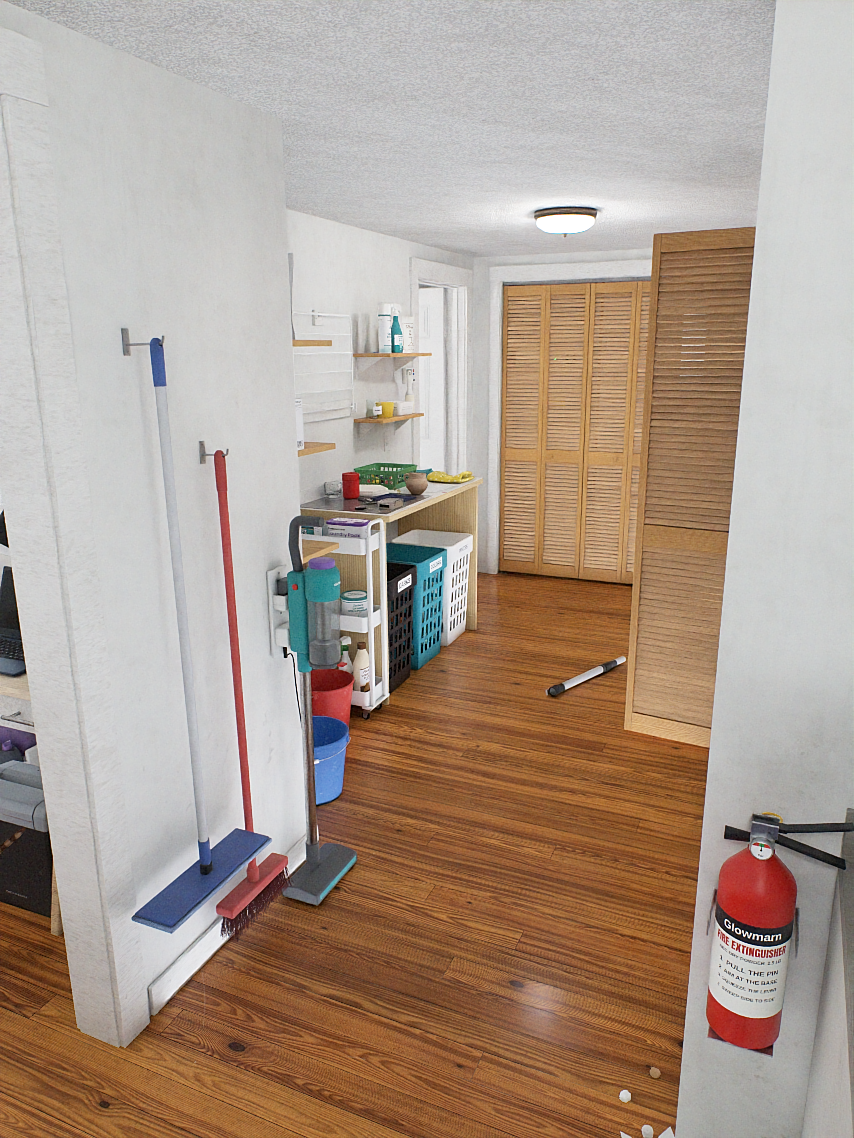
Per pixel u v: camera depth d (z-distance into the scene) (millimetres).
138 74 1734
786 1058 1313
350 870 2644
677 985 2158
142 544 1882
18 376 1586
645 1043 1979
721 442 3096
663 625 3372
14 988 2164
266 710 2414
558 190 3220
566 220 3616
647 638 3428
